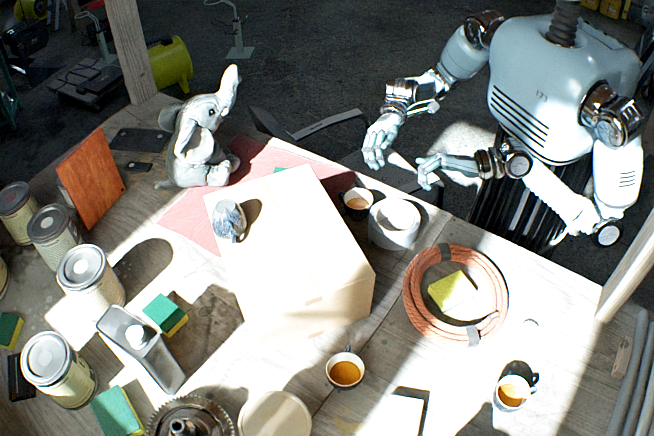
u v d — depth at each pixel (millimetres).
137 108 1406
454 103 3090
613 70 839
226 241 840
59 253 924
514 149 884
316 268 797
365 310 866
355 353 840
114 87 3209
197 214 1083
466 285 902
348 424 747
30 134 3086
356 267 796
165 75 3023
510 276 938
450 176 2599
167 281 958
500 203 1242
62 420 733
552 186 919
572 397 740
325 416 758
